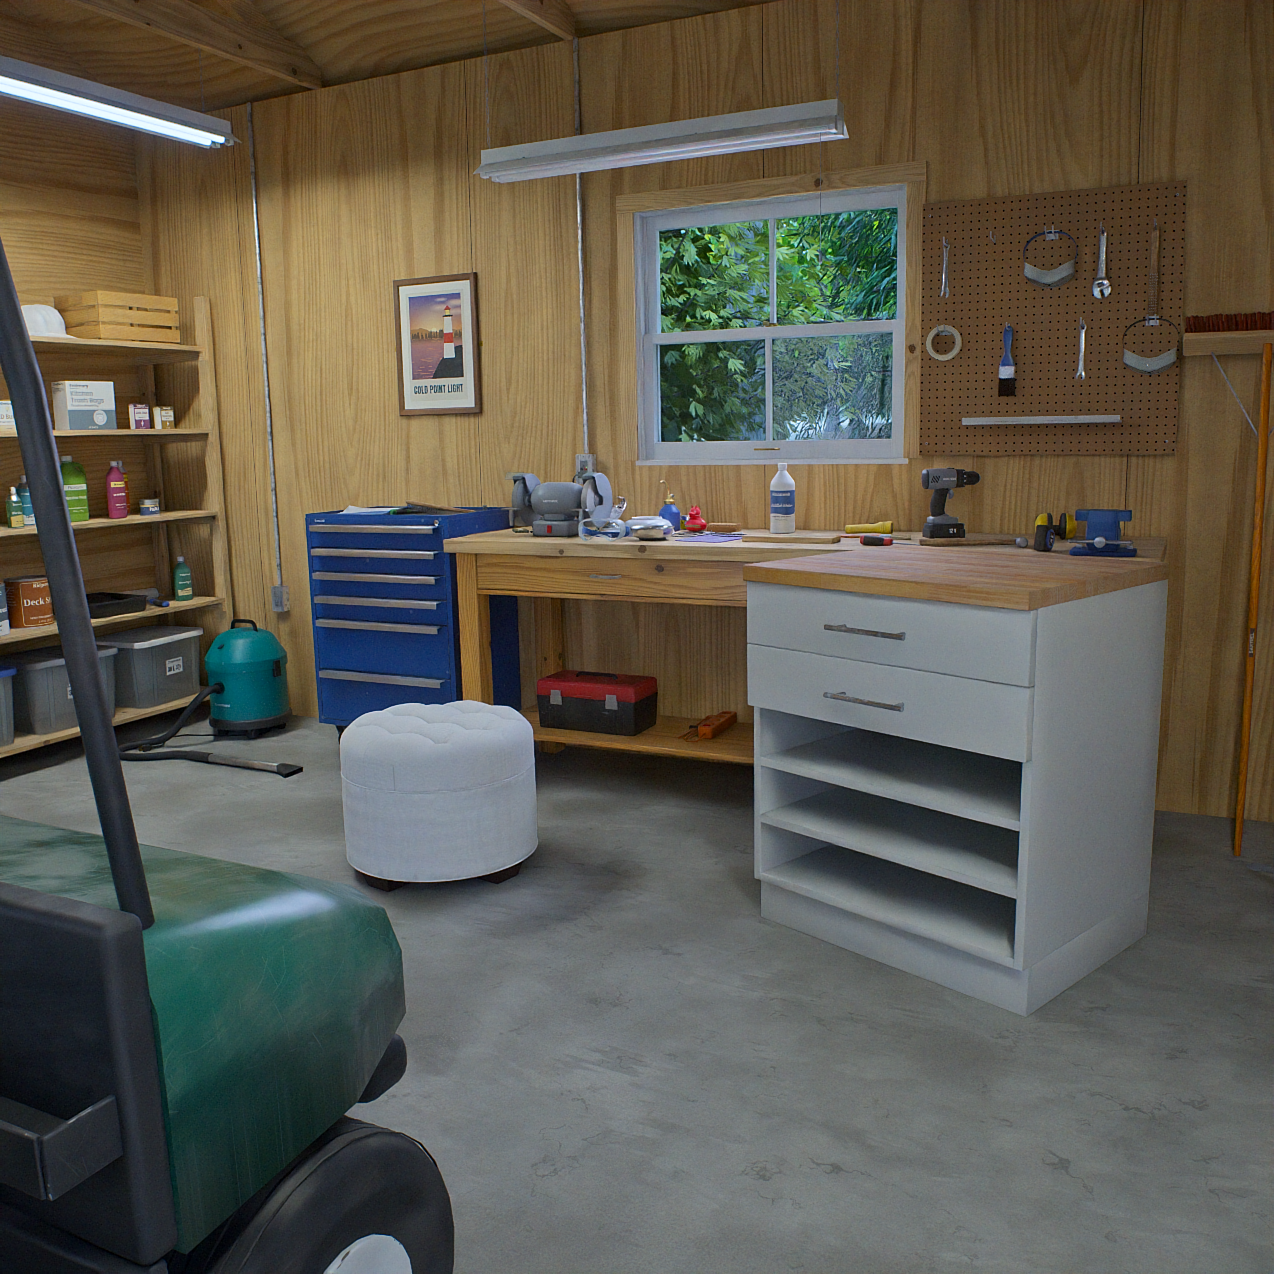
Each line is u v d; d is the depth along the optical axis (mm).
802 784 3047
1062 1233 1794
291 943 1242
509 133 4412
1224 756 3672
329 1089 1289
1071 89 3548
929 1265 1734
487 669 4153
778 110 3327
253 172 4947
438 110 4529
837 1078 2258
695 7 4072
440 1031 2471
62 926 1011
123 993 1005
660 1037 2430
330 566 4535
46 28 4764
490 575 4030
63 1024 1033
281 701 5011
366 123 4684
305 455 5098
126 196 5230
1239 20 3321
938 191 3771
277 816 3919
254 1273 1186
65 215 4952
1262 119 3339
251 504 5282
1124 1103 2141
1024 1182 1922
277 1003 1199
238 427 5242
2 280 914
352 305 4859
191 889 1210
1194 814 3735
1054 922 2508
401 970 1534
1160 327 3531
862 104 3830
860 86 3823
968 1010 2510
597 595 3859
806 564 2807
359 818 3220
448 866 3174
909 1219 1840
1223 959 2711
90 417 4743
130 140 5227
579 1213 1875
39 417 953
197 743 4896
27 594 4510
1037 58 3575
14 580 4492
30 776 4442
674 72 4091
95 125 5054
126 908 1073
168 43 4735
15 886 1087
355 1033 1338
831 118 3249
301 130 4829
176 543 5531
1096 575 2496
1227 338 3373
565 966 2768
